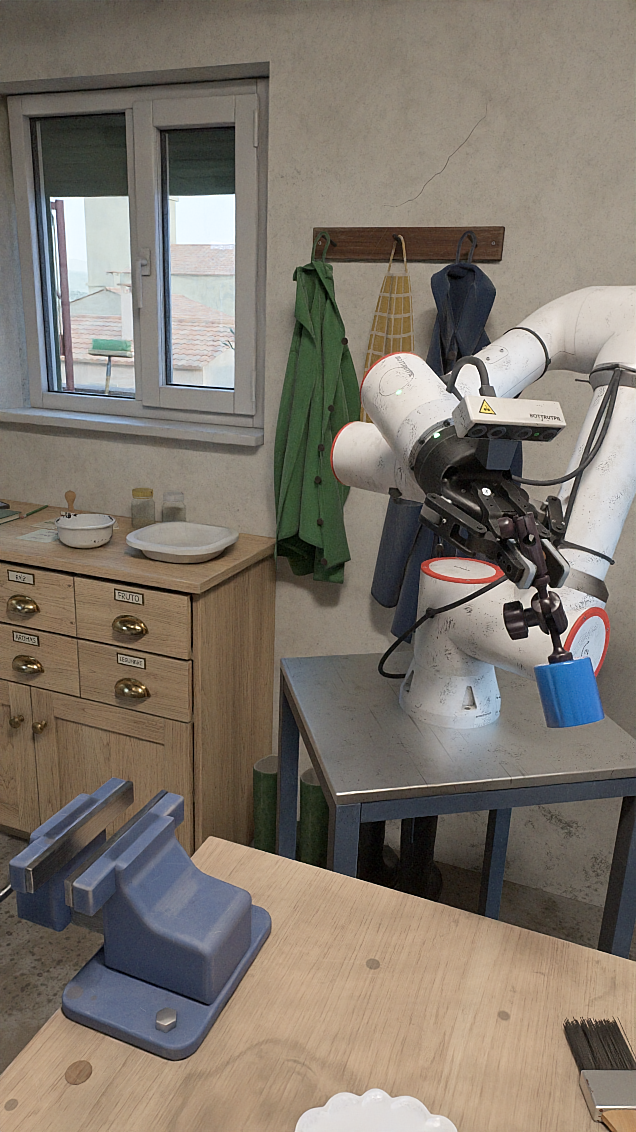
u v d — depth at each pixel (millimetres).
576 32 1617
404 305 1823
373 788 943
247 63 1876
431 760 1010
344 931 759
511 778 979
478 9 1671
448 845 2236
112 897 661
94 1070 611
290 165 1897
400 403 739
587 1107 598
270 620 2206
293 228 1934
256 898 798
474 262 1803
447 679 1092
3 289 2361
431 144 1772
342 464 921
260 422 2210
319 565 2060
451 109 1739
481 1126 580
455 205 1785
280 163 1904
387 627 2127
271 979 701
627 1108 585
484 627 1022
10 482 2474
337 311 1808
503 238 1759
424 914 786
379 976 709
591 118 1646
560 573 595
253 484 2161
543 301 1770
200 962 643
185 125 2050
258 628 2136
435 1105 594
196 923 663
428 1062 628
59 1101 586
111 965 683
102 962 694
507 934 765
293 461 1888
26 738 2105
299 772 2360
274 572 2184
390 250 1846
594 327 1025
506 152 1721
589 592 971
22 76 2093
